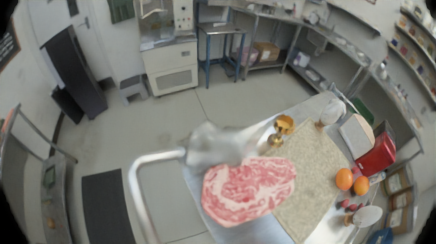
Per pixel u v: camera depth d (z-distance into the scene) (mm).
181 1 900
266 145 317
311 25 1535
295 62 1915
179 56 1202
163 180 939
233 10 1457
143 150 1073
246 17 1599
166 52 1109
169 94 1537
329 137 345
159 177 949
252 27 1764
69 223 412
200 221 777
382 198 707
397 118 762
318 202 221
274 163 259
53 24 437
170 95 1528
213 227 196
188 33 1218
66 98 860
